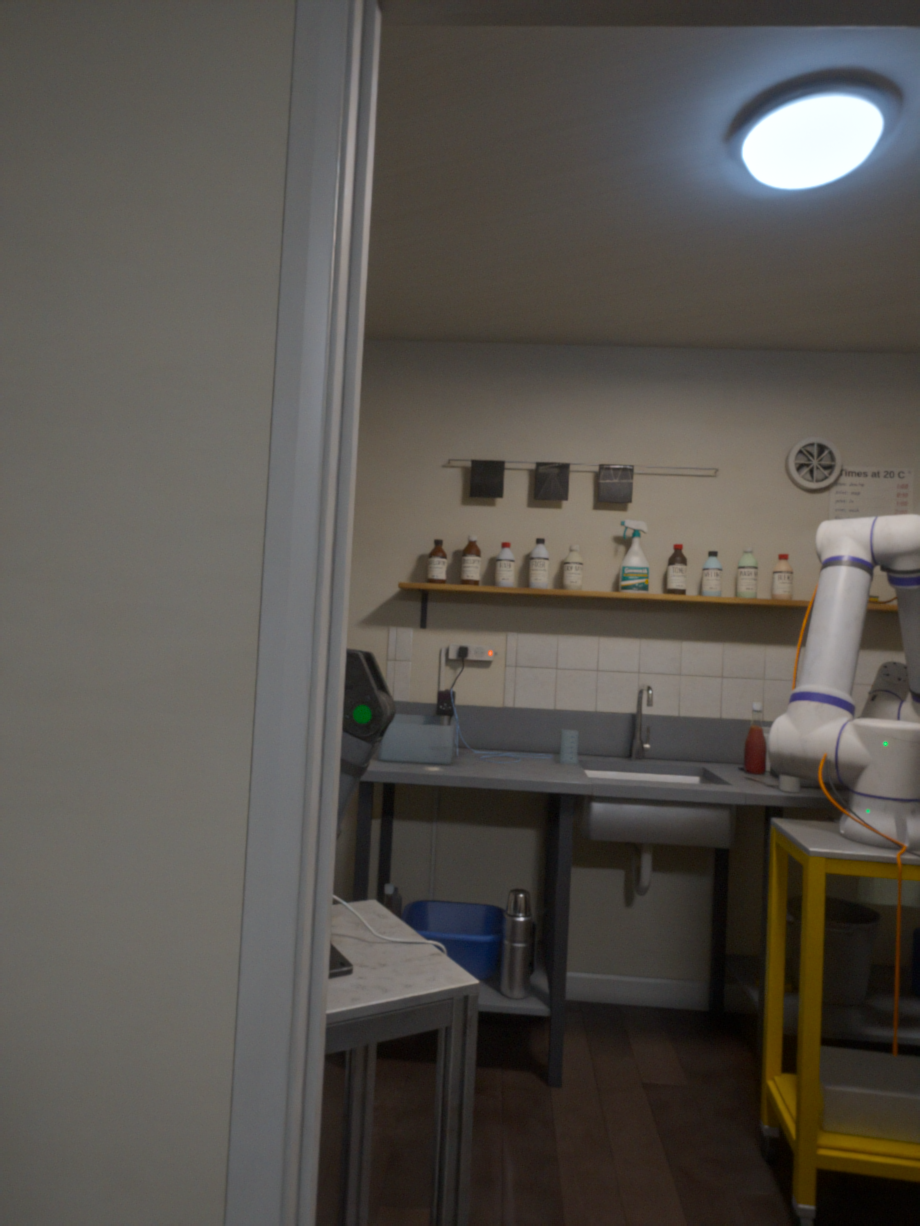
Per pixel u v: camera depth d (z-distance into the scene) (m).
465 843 2.903
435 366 2.981
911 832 1.772
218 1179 0.725
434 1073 2.318
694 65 1.520
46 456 0.763
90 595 0.755
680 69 1.532
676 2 0.817
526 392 2.956
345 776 1.118
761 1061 2.244
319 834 0.791
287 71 0.764
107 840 0.744
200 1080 0.730
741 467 2.897
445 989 1.049
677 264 2.301
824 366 2.894
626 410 2.931
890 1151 1.706
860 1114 1.755
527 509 2.938
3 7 0.784
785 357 2.903
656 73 1.546
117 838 0.743
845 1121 1.758
